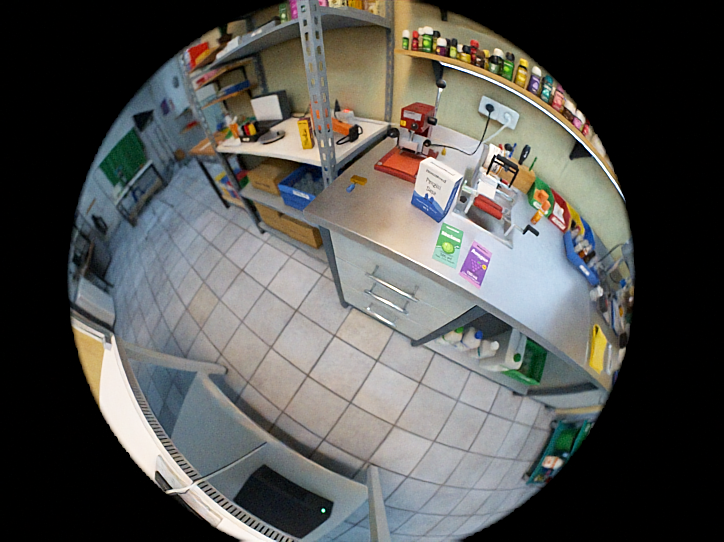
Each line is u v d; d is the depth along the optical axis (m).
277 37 0.301
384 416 0.934
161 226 1.833
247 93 0.825
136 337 1.124
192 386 0.792
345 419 0.936
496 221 0.434
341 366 1.082
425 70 0.413
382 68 0.483
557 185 0.427
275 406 0.971
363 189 0.503
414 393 0.984
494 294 0.354
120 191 1.408
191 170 2.496
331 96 0.719
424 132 0.483
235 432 0.693
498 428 0.778
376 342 1.137
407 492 0.650
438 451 0.785
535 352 0.804
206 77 0.560
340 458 0.815
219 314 1.246
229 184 1.320
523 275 0.369
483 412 0.861
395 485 0.692
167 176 2.732
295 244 1.356
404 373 1.043
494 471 0.594
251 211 1.350
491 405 0.873
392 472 0.747
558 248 0.402
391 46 0.346
